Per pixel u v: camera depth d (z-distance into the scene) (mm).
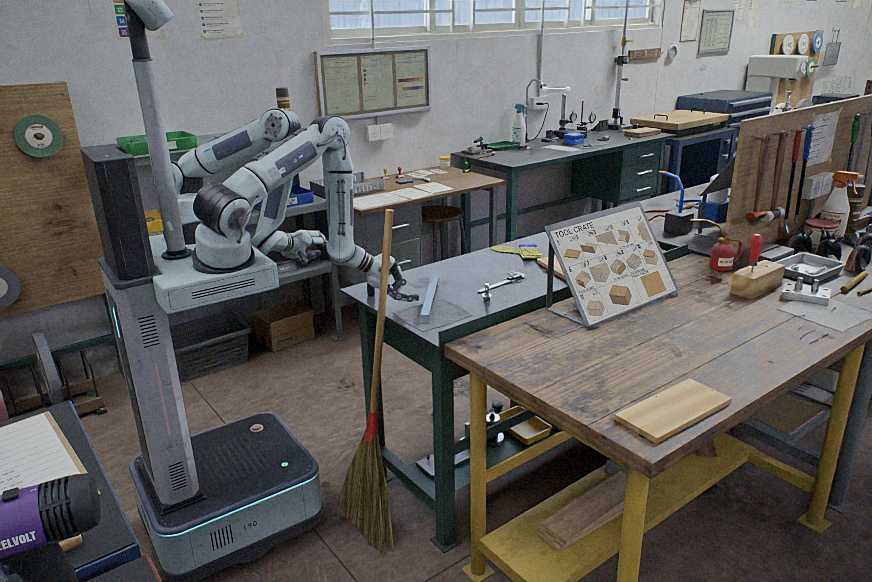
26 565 694
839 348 1819
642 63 5277
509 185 4054
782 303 2099
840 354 1835
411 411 3071
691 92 5772
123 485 2634
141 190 3292
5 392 3188
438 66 4130
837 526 2339
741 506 2440
